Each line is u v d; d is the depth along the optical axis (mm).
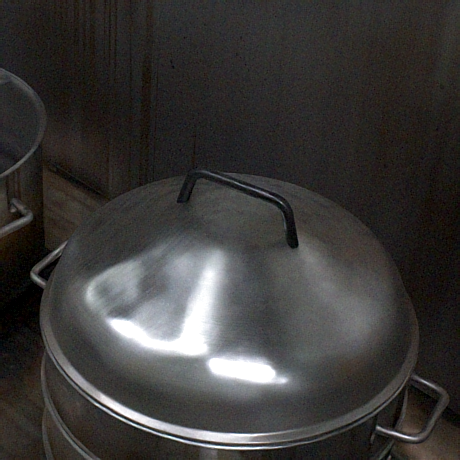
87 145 1811
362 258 1088
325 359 991
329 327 1009
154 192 1165
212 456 997
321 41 1382
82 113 1790
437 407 1066
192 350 986
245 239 1051
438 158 1317
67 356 1058
